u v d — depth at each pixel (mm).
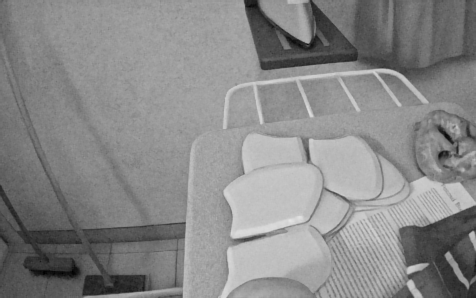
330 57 530
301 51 539
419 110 383
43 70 856
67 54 833
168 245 1339
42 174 1116
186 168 1118
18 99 762
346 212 278
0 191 978
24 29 766
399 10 697
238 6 784
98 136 1019
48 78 874
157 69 886
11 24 749
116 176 1131
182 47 849
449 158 292
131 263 1286
